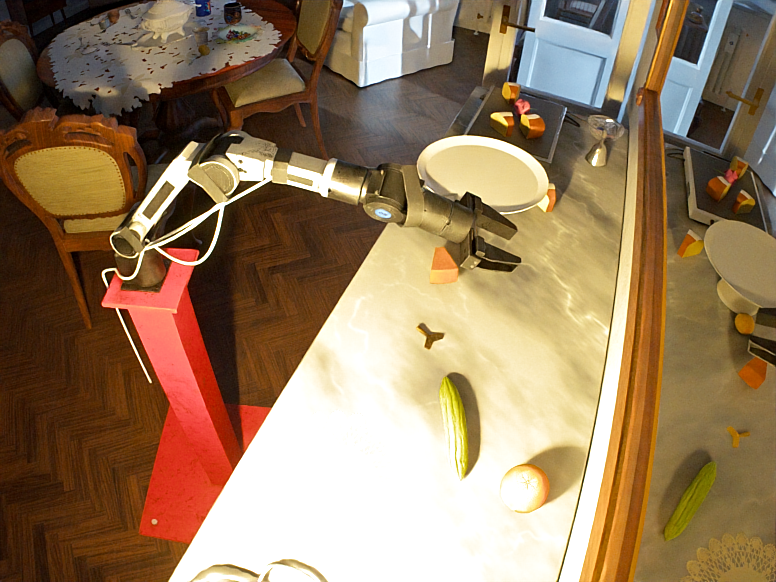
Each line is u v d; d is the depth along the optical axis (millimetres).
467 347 1023
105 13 2659
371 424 898
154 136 2887
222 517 762
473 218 854
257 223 2608
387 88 3651
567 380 982
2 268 2285
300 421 893
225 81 2190
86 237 1833
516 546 761
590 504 749
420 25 3609
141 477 1682
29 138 1339
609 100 2006
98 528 1526
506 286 1138
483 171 1251
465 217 820
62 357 1980
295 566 721
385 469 844
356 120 3323
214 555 718
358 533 766
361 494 810
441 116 3425
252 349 2100
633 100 1760
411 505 802
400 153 3094
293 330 2180
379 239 1212
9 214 2564
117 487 1642
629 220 1248
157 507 1604
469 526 783
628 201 1341
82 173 1512
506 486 776
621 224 1315
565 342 1044
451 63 4025
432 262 1096
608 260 1217
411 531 773
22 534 1455
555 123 1546
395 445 874
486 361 1003
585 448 884
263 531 755
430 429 899
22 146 1376
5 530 1452
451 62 4038
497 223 880
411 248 1199
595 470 802
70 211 1668
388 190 784
